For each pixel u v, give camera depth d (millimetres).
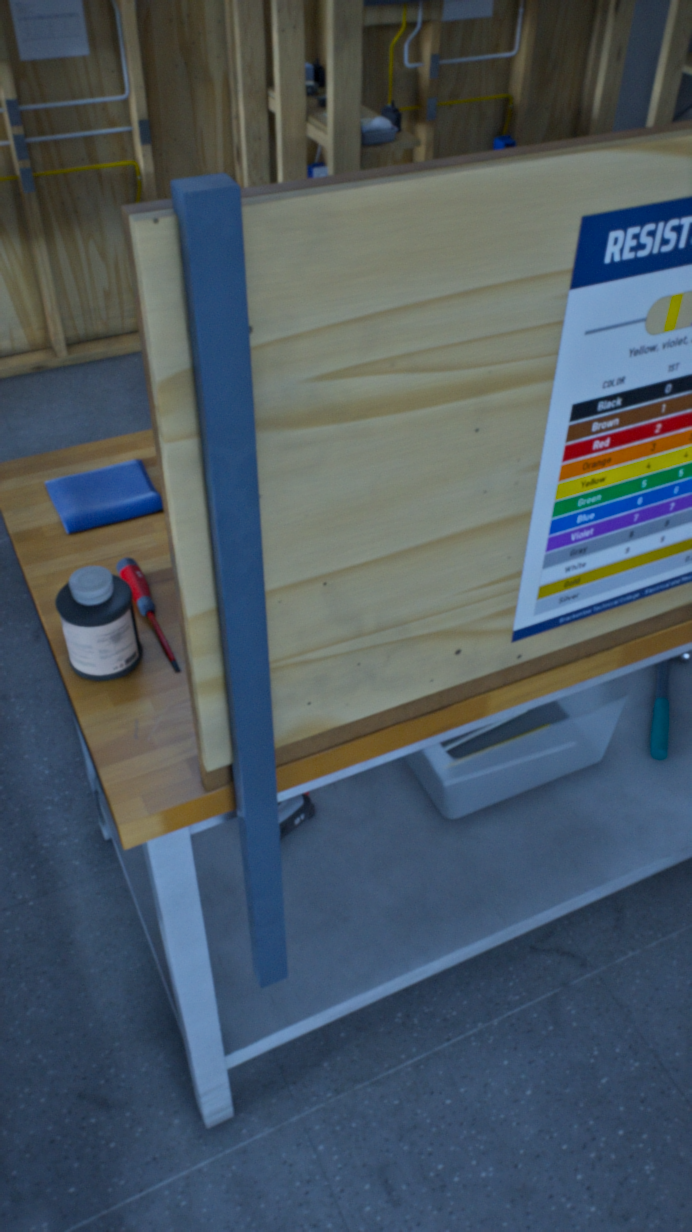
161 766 1108
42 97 3196
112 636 1168
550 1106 1712
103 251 3574
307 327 766
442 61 3646
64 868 2057
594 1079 1747
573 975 1891
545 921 1771
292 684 1012
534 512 1013
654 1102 1719
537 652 1169
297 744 1102
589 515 1055
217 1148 1656
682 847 1849
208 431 763
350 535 920
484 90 3837
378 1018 1824
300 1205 1594
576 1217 1586
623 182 813
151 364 735
